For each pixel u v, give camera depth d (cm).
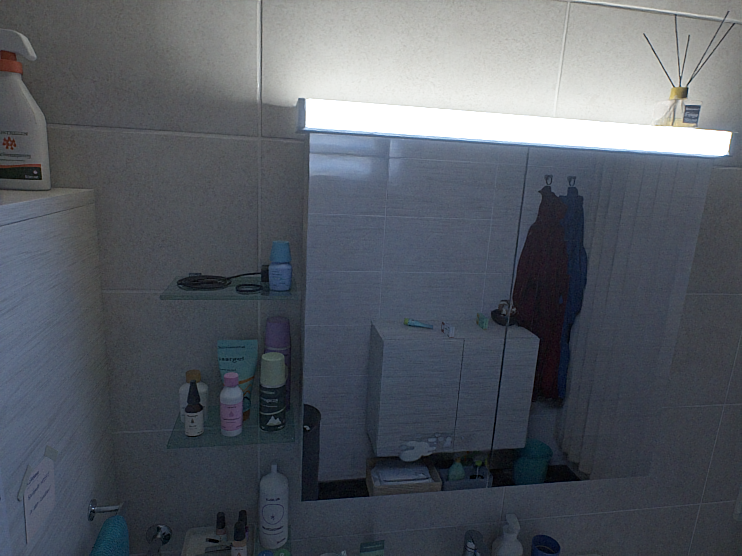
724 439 133.5
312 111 80.1
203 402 96.3
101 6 84.1
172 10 86.1
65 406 78.9
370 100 95.8
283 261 88.1
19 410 64.6
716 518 140.0
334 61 92.9
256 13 88.6
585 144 90.2
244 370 97.3
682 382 126.2
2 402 60.6
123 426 102.1
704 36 105.2
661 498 134.4
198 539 108.2
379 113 82.1
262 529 106.3
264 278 94.6
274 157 95.0
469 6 95.1
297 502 113.9
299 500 113.9
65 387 78.8
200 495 109.0
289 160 95.7
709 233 117.1
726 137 95.0
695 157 98.1
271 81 91.7
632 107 106.0
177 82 88.9
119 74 87.0
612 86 104.1
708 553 142.8
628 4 100.6
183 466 106.7
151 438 103.9
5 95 76.5
